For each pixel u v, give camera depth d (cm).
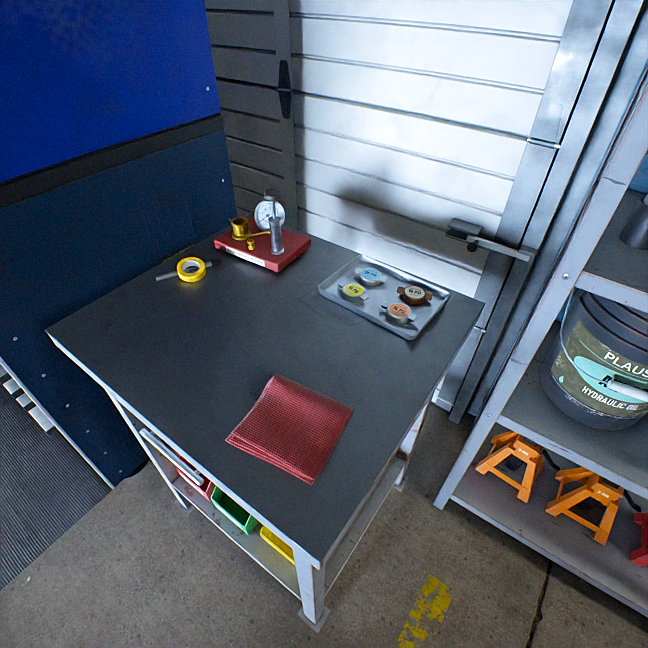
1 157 62.1
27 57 59.2
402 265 133.9
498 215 104.4
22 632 104.6
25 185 66.6
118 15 67.3
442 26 87.0
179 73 81.8
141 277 86.7
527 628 108.1
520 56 81.2
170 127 86.1
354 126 114.6
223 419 59.9
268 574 118.6
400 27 91.8
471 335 132.7
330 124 119.0
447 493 125.0
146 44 73.6
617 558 109.5
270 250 90.0
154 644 104.4
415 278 84.3
